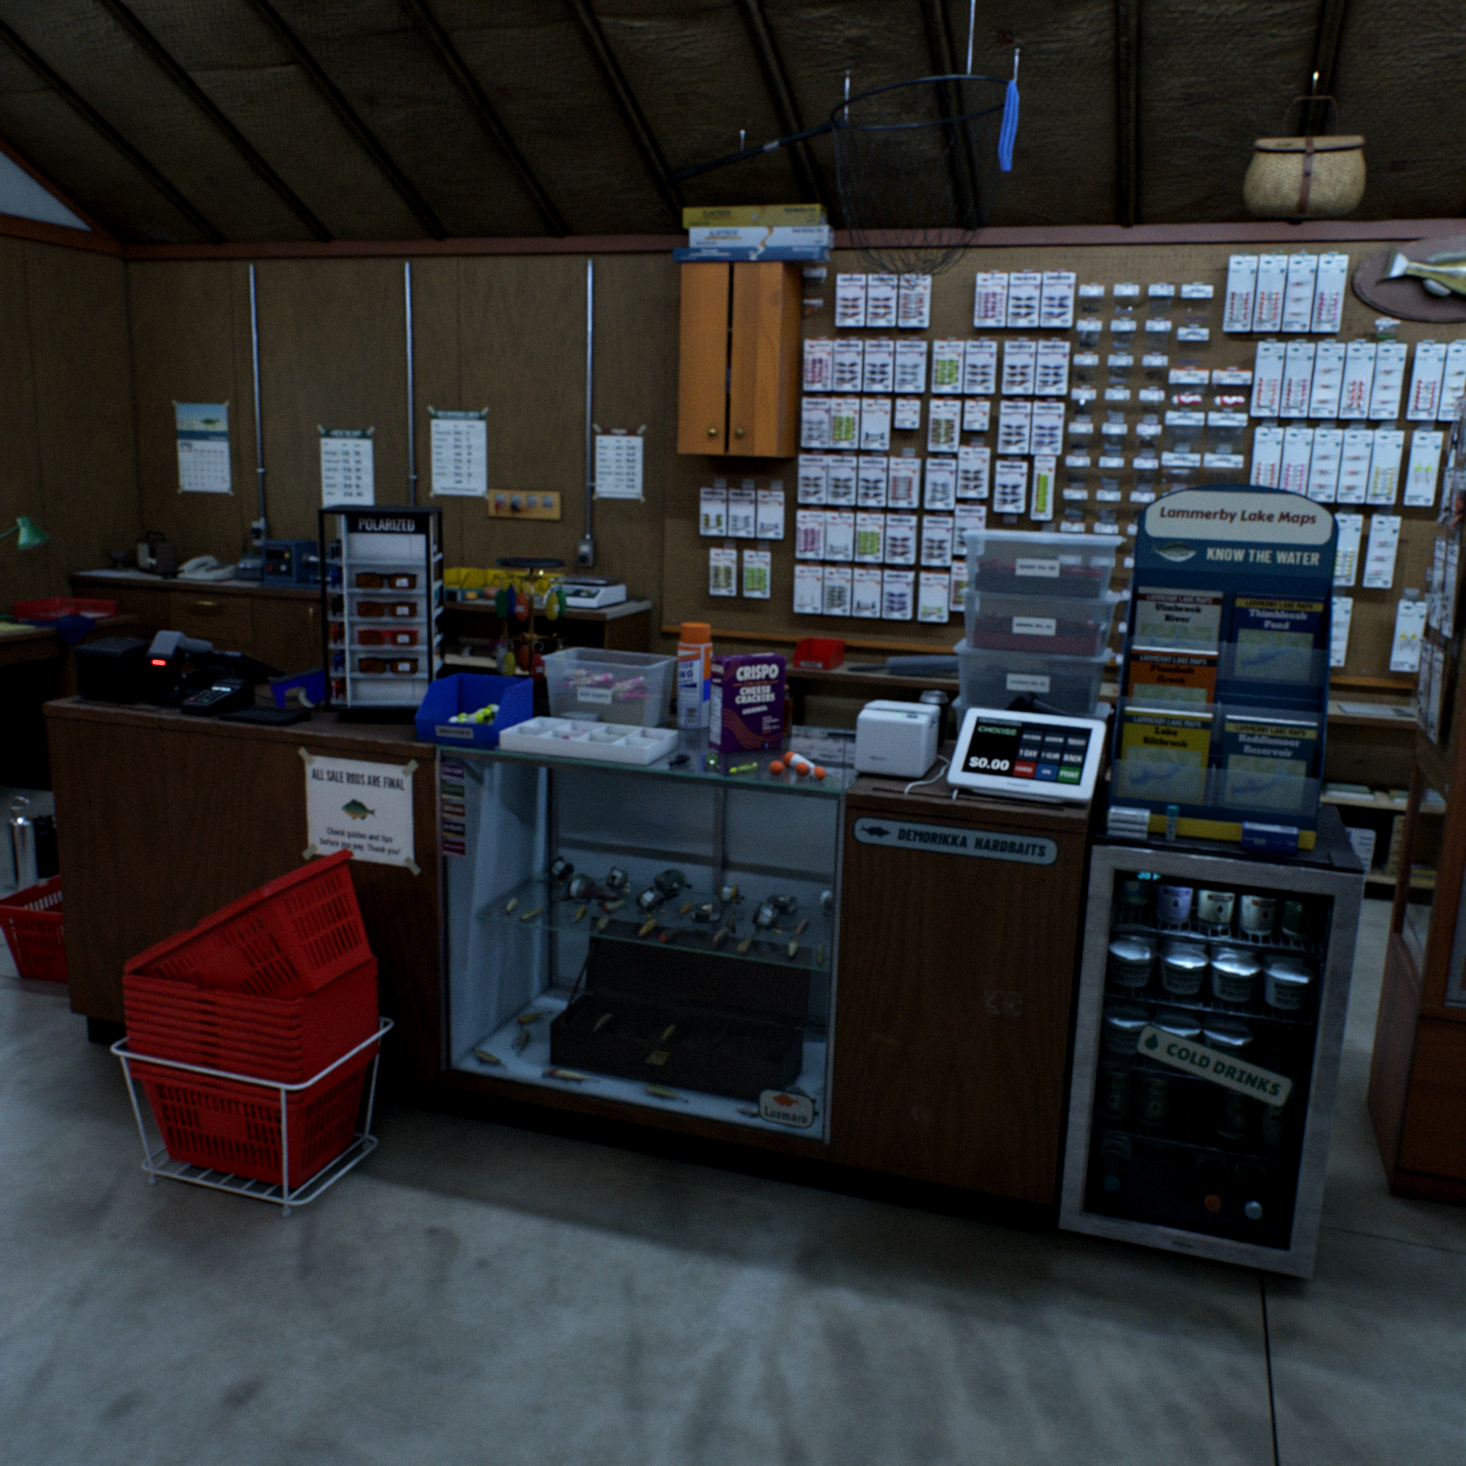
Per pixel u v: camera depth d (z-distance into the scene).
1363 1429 2.248
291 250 6.167
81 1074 3.341
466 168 5.404
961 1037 2.700
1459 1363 2.421
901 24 4.281
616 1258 2.655
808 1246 2.715
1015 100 4.155
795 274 5.363
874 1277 2.620
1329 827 2.738
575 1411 2.233
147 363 6.566
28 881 4.636
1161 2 4.033
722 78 4.640
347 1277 2.569
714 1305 2.520
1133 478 5.210
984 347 5.224
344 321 6.184
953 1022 2.699
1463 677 2.756
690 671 3.182
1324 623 2.707
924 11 4.228
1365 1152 3.155
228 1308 2.468
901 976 2.716
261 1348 2.363
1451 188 4.565
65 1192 2.825
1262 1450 2.193
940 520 5.393
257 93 5.155
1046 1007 2.632
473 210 5.682
